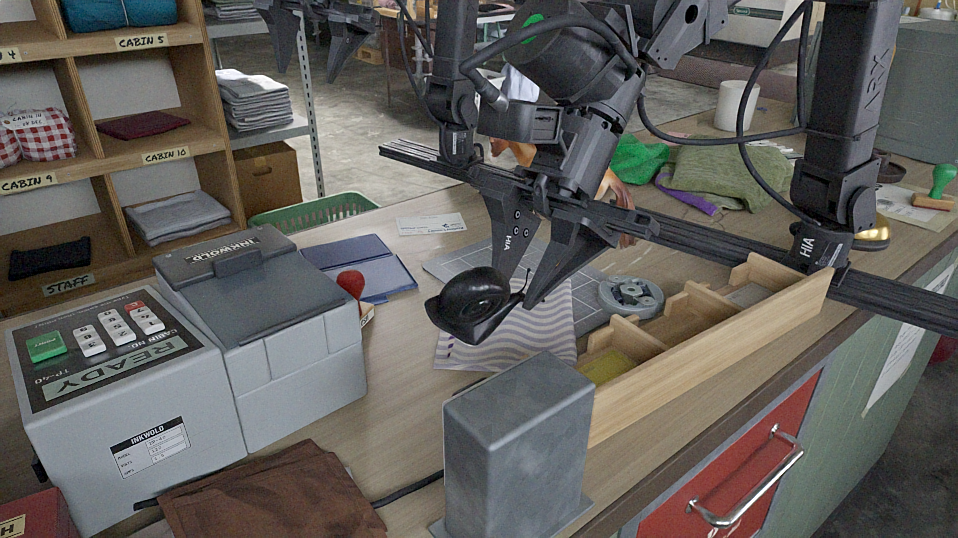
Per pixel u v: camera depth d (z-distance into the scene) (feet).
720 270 2.604
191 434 1.528
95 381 1.402
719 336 1.899
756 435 2.423
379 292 2.411
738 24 20.358
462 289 1.399
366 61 20.561
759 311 1.993
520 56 1.396
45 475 1.476
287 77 18.569
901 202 3.225
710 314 2.220
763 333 2.090
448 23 3.102
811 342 2.167
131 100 6.667
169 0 5.483
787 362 2.069
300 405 1.728
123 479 1.450
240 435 1.630
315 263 2.556
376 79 18.406
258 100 8.299
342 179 11.451
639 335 1.987
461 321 1.478
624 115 1.518
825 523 4.774
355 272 2.117
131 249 5.970
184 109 6.889
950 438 5.835
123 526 1.502
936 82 3.573
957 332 2.176
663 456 1.706
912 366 4.264
